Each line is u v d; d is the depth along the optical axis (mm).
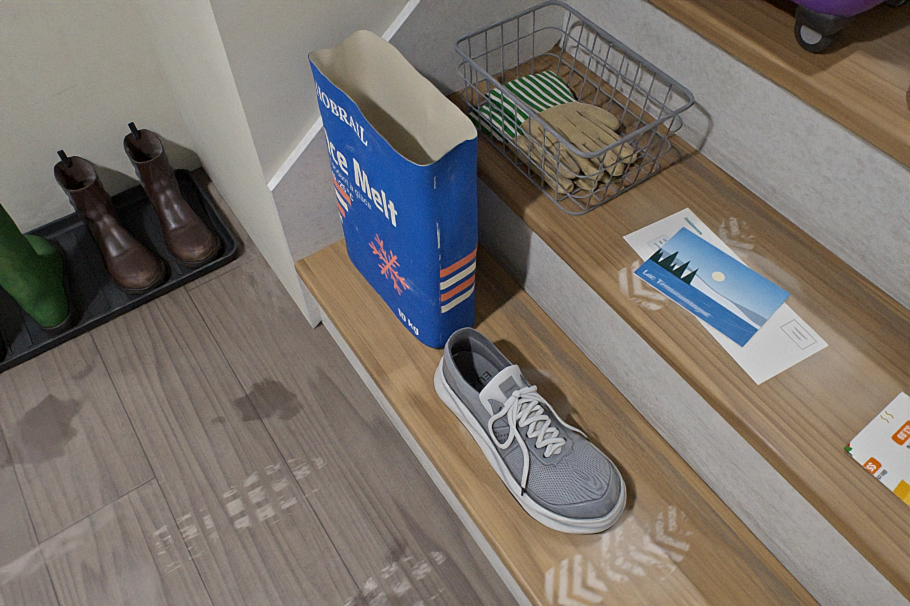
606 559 828
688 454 891
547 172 926
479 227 1102
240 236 1387
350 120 799
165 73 1303
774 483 765
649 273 838
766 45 795
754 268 845
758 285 826
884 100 735
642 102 1022
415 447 1076
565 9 1068
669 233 879
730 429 787
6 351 1224
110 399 1174
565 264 927
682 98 952
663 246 862
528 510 855
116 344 1239
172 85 1300
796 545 786
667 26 915
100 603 983
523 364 988
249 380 1193
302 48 862
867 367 762
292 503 1066
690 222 889
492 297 1058
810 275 838
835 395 742
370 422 1145
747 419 727
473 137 760
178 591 992
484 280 1077
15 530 1045
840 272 840
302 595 987
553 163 921
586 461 836
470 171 761
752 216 895
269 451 1116
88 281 1317
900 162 716
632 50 908
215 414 1156
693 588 808
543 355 996
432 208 765
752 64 809
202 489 1080
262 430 1138
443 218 785
